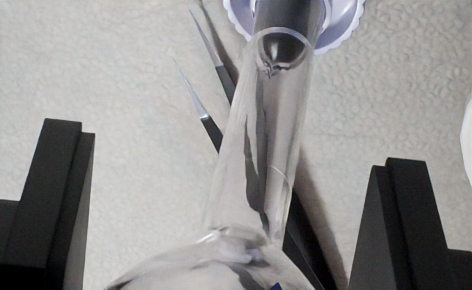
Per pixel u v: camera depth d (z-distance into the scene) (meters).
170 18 0.282
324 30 0.276
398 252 0.164
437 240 0.165
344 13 0.273
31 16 0.287
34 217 0.158
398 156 0.295
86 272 0.331
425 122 0.288
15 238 0.153
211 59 0.287
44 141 0.175
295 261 0.302
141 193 0.313
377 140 0.293
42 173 0.168
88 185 0.180
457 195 0.299
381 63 0.281
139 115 0.299
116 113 0.299
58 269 0.152
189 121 0.298
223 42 0.284
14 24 0.289
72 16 0.286
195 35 0.284
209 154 0.303
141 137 0.303
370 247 0.179
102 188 0.313
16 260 0.149
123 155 0.306
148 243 0.322
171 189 0.310
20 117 0.304
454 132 0.289
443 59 0.278
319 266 0.316
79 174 0.171
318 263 0.315
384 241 0.169
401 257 0.163
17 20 0.288
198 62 0.288
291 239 0.297
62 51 0.291
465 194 0.298
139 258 0.325
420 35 0.275
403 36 0.276
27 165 0.313
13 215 0.173
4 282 0.150
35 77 0.297
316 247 0.313
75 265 0.171
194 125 0.298
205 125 0.274
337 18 0.274
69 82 0.296
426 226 0.168
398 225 0.170
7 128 0.307
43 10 0.286
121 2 0.282
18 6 0.286
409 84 0.283
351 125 0.292
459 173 0.295
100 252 0.326
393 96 0.285
